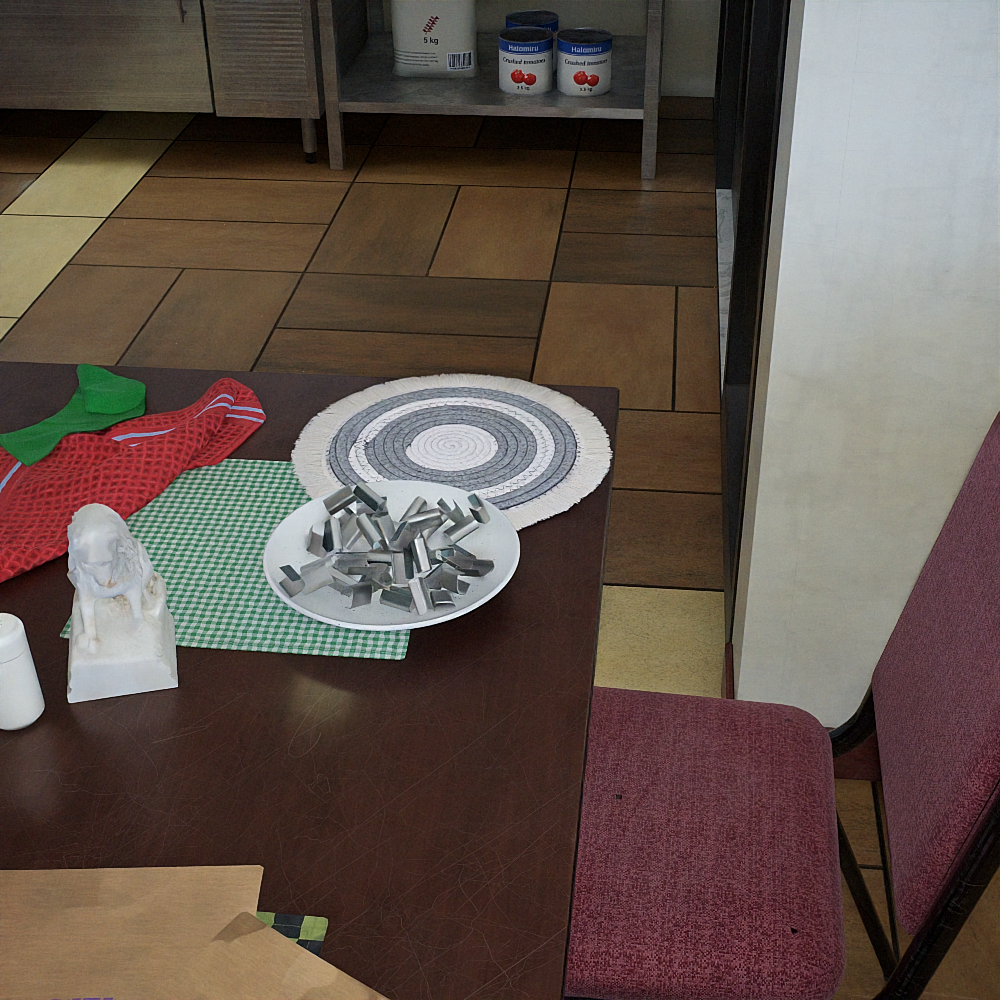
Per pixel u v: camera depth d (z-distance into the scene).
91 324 3.401
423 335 3.331
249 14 3.998
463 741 1.109
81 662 1.133
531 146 4.360
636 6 4.603
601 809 1.424
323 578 1.218
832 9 1.555
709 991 1.287
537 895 0.982
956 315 1.729
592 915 1.321
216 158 4.311
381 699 1.151
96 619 1.176
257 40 4.035
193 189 4.105
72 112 4.684
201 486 1.412
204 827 1.038
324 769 1.086
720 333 3.321
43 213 3.974
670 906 1.326
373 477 1.410
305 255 3.714
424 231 3.833
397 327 3.367
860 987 1.820
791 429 1.837
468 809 1.050
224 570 1.297
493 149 4.343
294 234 3.827
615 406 1.534
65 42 4.098
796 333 1.765
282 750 1.104
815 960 1.287
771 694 2.072
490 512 1.311
